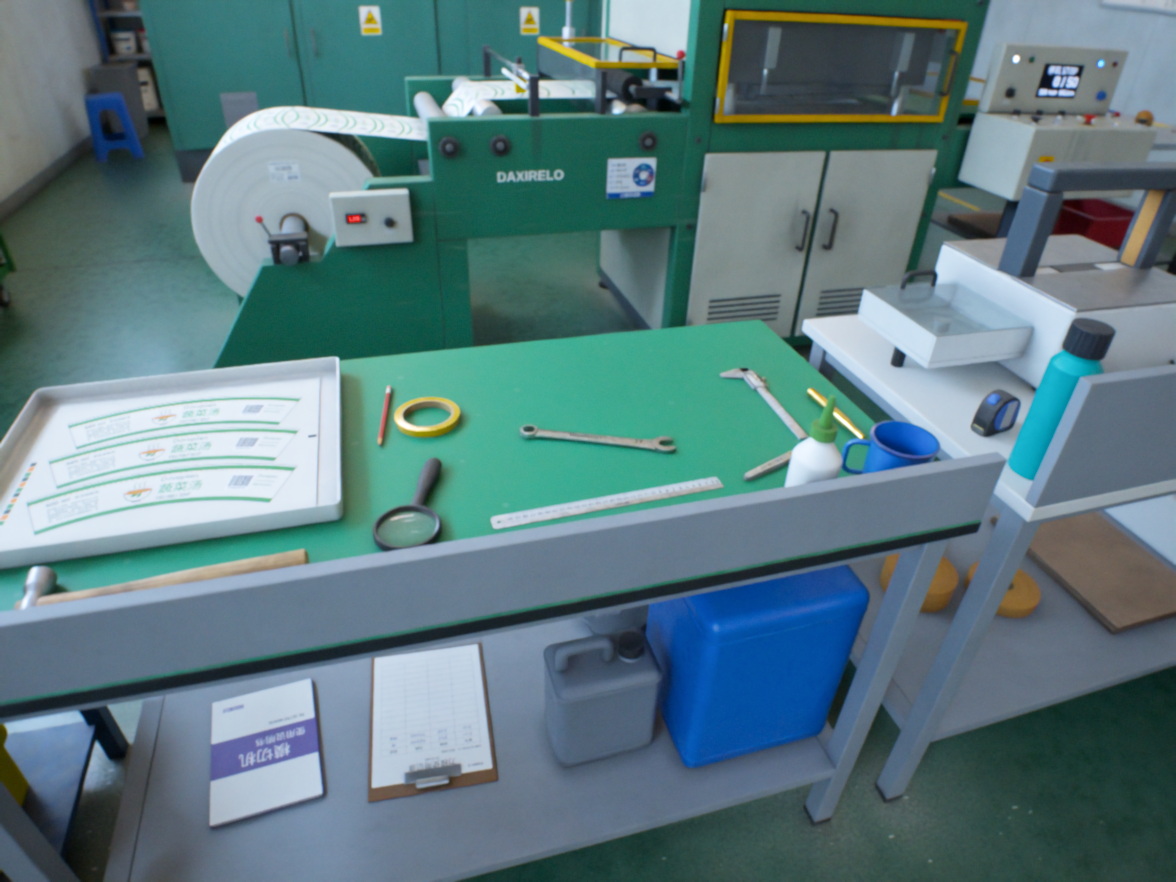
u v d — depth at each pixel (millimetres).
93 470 991
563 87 2746
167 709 1367
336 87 4754
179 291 3512
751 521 845
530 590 805
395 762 1296
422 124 2732
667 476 1035
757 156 2549
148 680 723
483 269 3858
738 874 1347
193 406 1137
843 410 1203
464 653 1506
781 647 1158
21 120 4745
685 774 1301
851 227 2819
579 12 4914
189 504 939
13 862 847
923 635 1563
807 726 1326
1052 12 5529
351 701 1403
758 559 887
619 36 2928
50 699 701
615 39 3058
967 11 2481
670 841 1396
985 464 912
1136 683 1735
